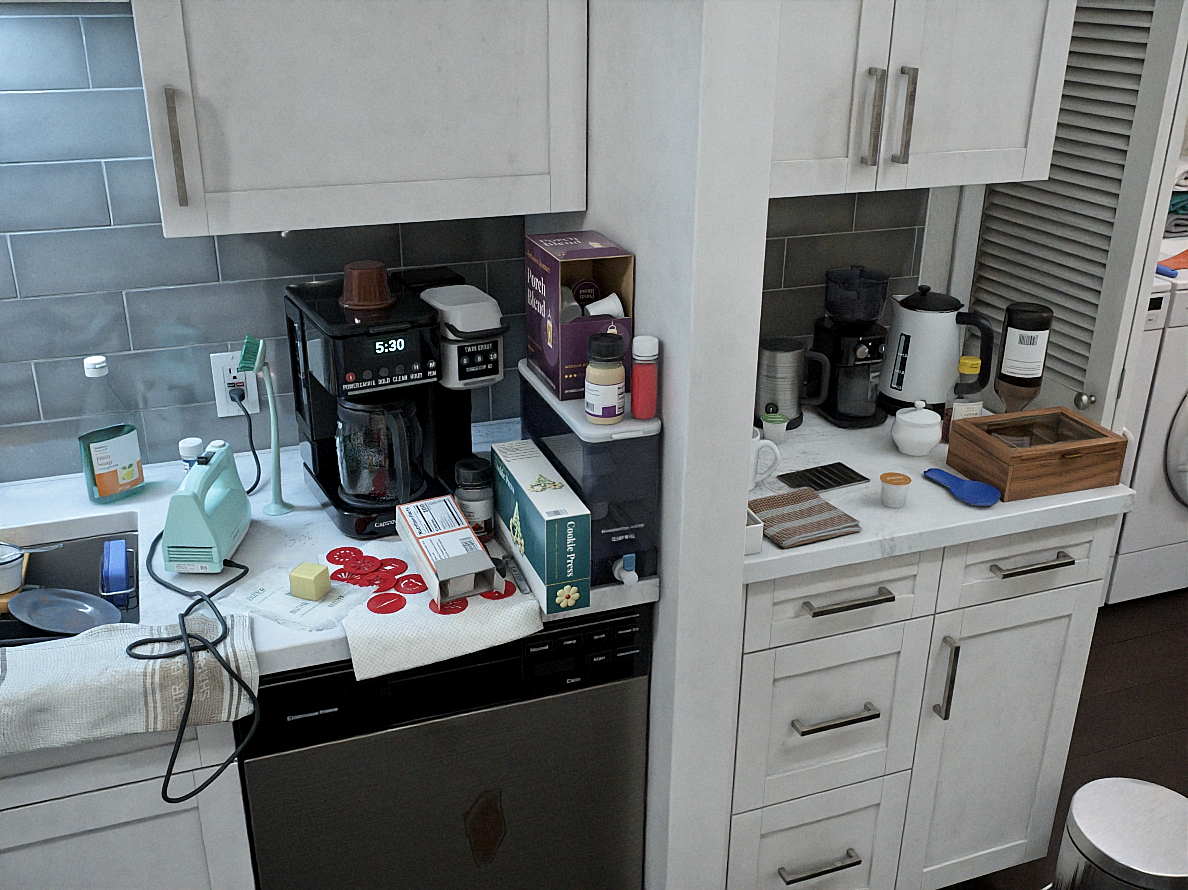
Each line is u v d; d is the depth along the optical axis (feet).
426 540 5.327
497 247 6.802
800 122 6.014
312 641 4.942
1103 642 10.480
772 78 4.496
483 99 5.392
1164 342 9.929
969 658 6.551
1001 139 6.494
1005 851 7.312
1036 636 6.682
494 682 5.575
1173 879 6.310
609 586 5.393
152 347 6.320
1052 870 7.866
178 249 6.178
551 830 5.905
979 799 7.056
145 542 5.737
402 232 6.570
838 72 5.984
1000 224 7.894
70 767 4.824
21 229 5.874
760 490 6.369
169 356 6.370
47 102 5.703
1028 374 6.761
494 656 5.371
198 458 5.483
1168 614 10.938
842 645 6.135
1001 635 6.573
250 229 5.222
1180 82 6.503
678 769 5.690
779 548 5.754
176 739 4.759
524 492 5.230
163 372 6.391
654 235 5.016
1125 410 7.301
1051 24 6.305
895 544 5.917
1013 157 6.545
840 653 6.151
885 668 6.341
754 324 4.886
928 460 6.771
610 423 5.118
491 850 5.811
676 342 4.942
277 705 5.061
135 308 6.213
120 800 4.964
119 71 5.764
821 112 6.035
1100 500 6.331
